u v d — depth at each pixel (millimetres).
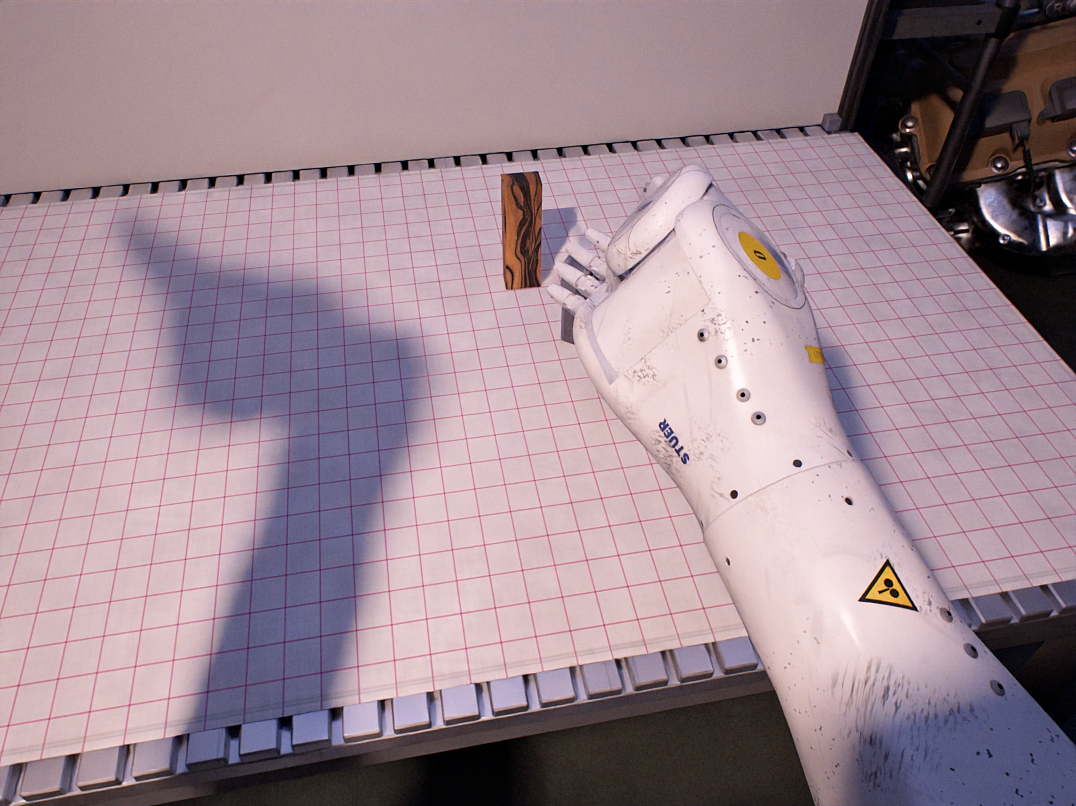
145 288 912
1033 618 657
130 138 1016
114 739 574
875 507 350
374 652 621
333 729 594
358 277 930
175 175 1059
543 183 1069
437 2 973
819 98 1156
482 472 741
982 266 2166
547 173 1086
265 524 699
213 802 1233
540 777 1264
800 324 398
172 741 574
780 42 1087
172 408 789
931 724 299
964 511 718
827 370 837
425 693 600
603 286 633
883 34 1203
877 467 751
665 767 1277
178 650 620
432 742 633
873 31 1084
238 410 788
